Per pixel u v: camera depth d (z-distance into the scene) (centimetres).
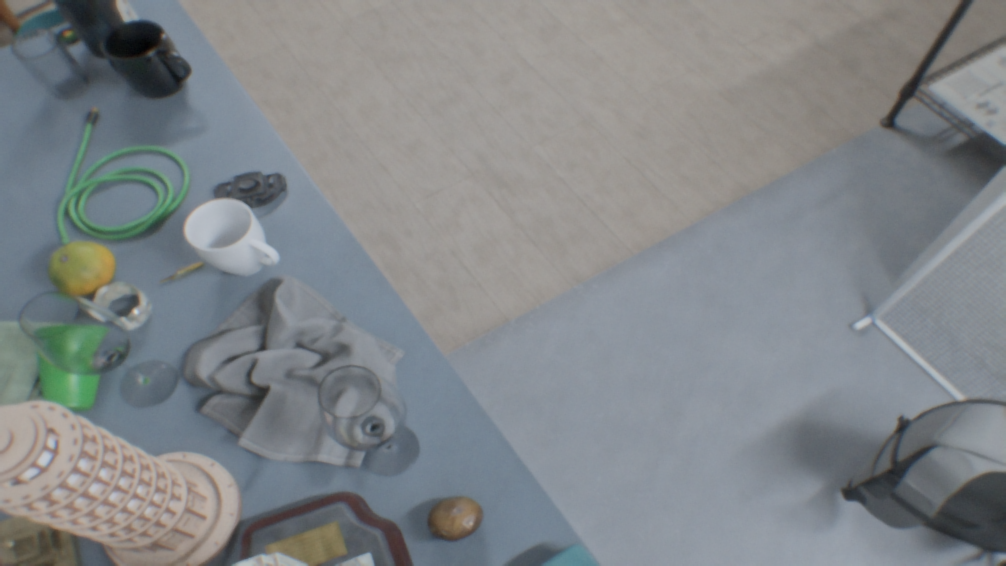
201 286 105.1
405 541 87.9
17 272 107.2
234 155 116.0
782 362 181.3
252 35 239.9
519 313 189.9
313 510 87.3
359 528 85.5
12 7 249.8
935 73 201.5
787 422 174.2
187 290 104.9
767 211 201.9
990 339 172.2
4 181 115.0
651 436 173.7
